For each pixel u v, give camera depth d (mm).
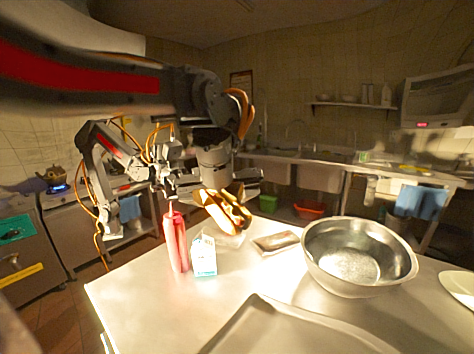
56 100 94
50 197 1192
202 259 461
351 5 1447
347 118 1995
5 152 1229
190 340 288
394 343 262
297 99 2293
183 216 2658
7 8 855
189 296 407
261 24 2025
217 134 264
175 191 478
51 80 91
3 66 80
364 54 1643
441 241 1445
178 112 190
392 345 242
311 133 2306
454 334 285
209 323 333
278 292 414
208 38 2473
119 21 1599
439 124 1224
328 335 277
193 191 359
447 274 362
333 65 1902
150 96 161
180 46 2565
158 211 2083
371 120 1827
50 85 91
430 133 1472
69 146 1615
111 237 615
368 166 1568
